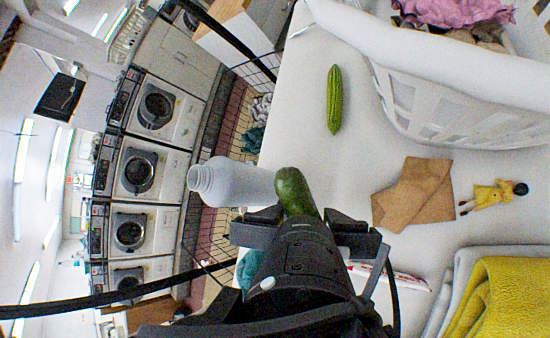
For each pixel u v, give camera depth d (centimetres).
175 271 176.5
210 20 56.6
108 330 219.8
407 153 24.1
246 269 31.1
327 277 5.5
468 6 10.0
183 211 183.6
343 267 7.1
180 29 149.1
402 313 17.9
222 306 5.1
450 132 12.1
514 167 11.4
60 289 239.5
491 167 14.3
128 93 123.7
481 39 13.2
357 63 32.6
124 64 131.3
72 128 432.2
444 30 18.0
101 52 121.8
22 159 125.5
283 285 5.2
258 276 6.8
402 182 21.7
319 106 36.9
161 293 163.1
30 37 58.5
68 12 123.4
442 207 18.5
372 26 5.8
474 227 14.7
